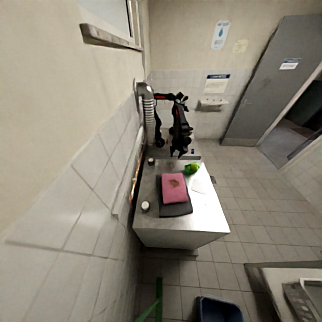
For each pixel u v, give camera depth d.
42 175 0.203
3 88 0.151
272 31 1.625
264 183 1.926
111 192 0.474
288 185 1.885
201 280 1.112
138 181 1.042
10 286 0.157
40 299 0.198
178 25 1.630
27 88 0.178
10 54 0.157
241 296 1.032
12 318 0.160
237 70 1.955
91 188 0.338
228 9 1.508
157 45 1.790
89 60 0.325
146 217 0.661
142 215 0.670
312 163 1.636
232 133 2.495
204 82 2.105
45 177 0.208
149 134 1.082
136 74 0.904
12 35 0.159
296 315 0.825
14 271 0.161
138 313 0.978
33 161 0.188
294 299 0.876
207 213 0.669
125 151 0.648
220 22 1.590
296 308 0.823
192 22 1.604
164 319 0.952
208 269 1.168
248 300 1.015
